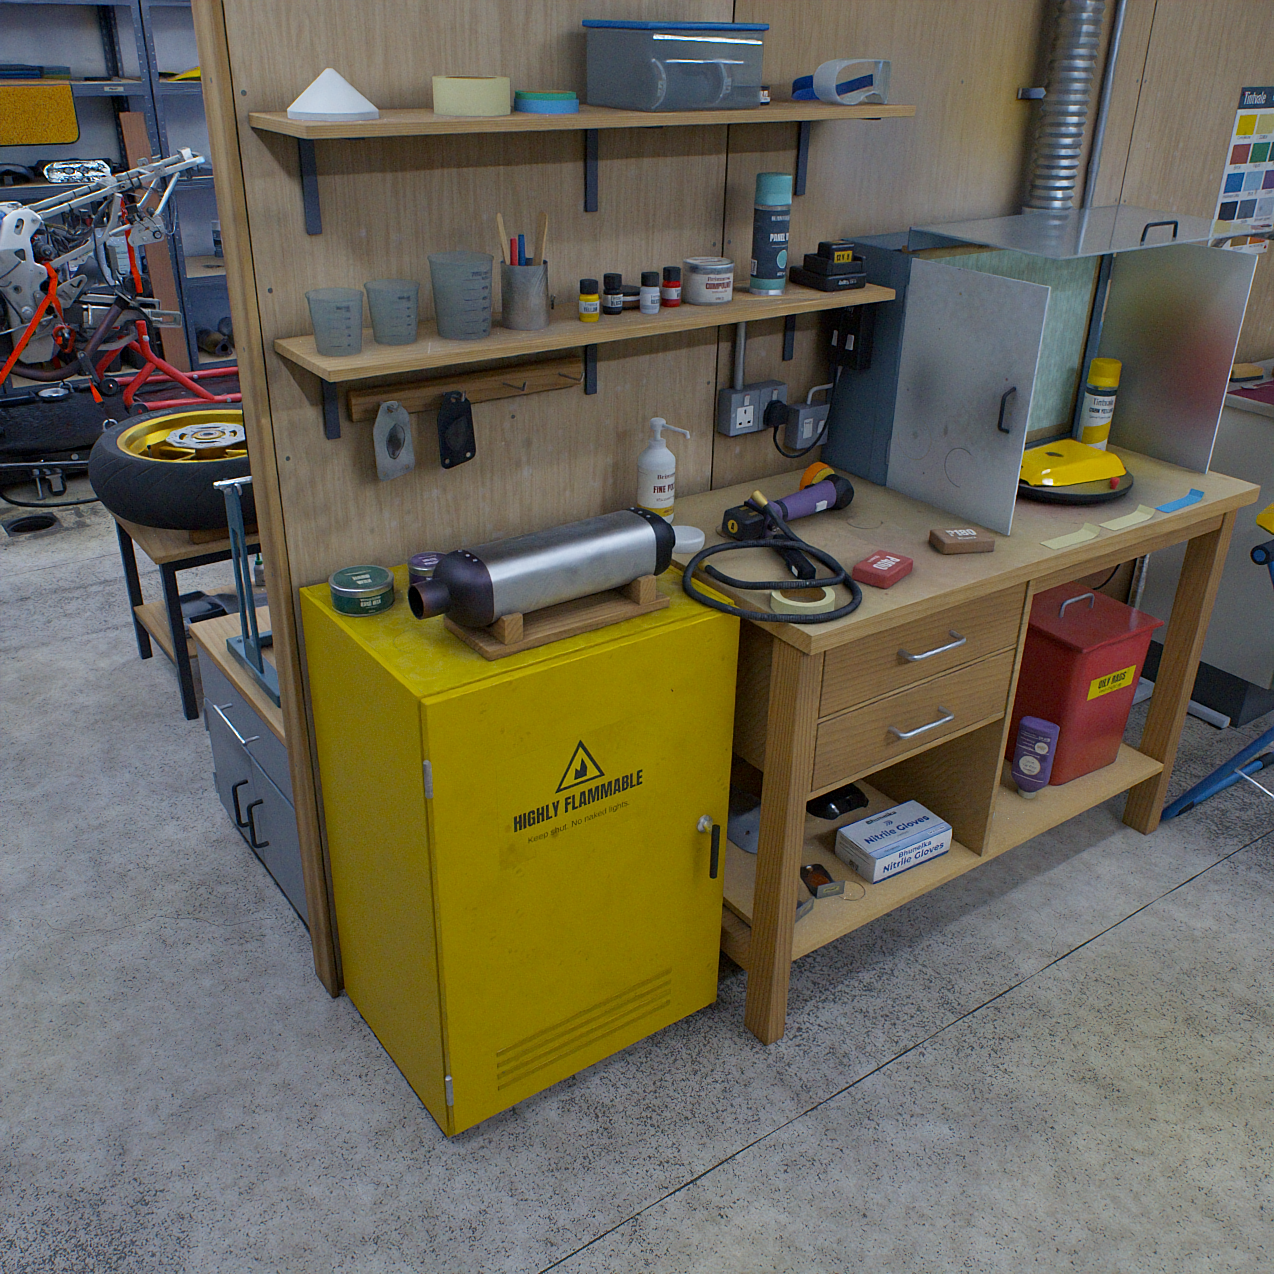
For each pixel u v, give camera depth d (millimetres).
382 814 1997
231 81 1724
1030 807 2748
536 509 2304
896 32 2374
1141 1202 2078
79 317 4902
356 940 2300
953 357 2323
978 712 2369
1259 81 3107
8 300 4682
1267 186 3302
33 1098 2227
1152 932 2695
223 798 2934
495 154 1991
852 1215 2044
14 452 4811
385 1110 2219
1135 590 3365
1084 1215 2053
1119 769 2895
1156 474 2667
